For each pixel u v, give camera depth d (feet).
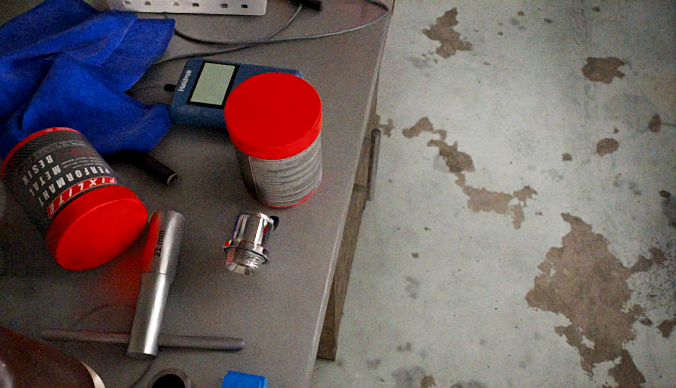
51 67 1.751
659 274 4.691
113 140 1.703
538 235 4.885
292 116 1.412
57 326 1.444
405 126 5.527
